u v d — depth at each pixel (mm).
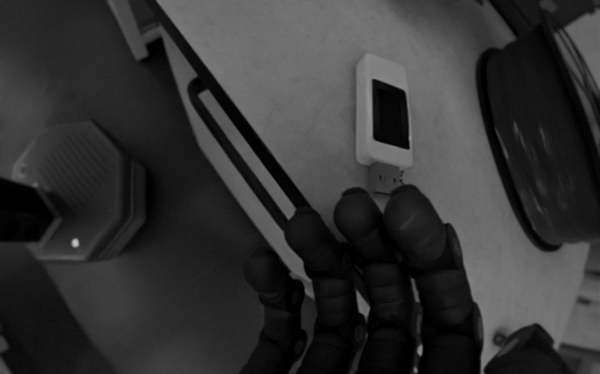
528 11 164
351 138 102
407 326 64
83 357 680
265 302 80
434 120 119
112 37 915
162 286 836
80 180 600
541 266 135
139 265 825
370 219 65
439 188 112
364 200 67
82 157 609
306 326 953
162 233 870
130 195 700
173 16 91
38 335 629
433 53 132
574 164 84
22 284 647
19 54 743
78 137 613
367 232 66
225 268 913
